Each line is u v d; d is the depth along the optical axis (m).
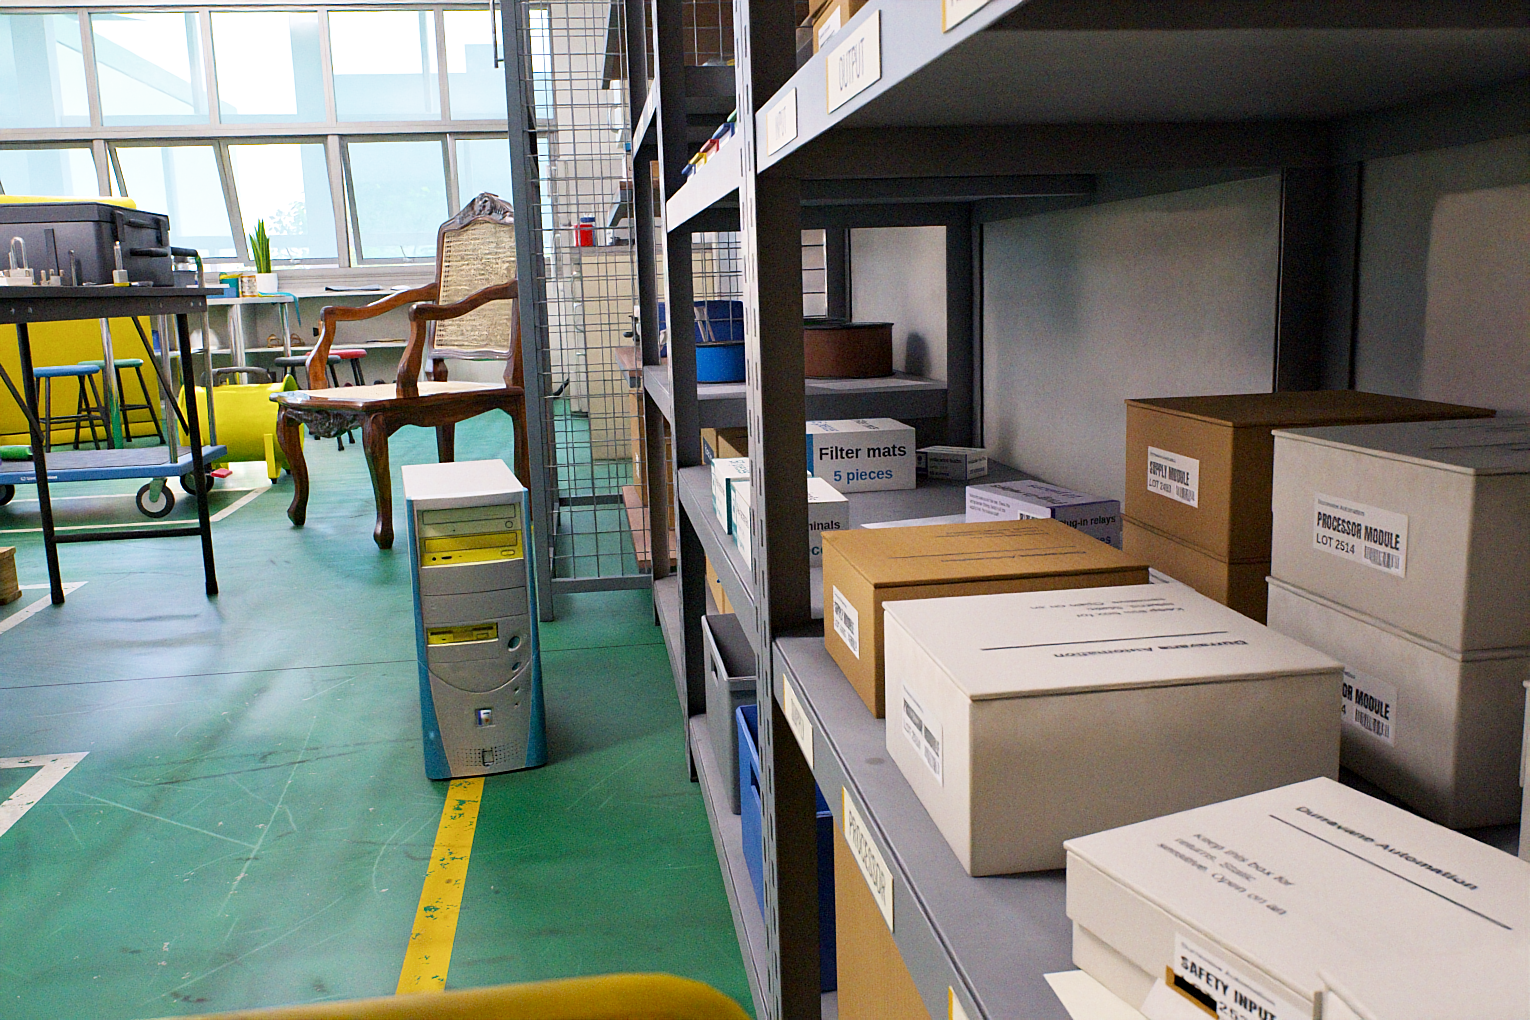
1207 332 1.173
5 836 1.767
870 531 0.881
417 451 5.994
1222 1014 0.394
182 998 1.341
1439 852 0.444
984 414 1.845
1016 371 1.698
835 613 0.847
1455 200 0.831
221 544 3.854
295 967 1.396
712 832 1.558
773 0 0.882
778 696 0.907
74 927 1.501
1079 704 0.538
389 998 0.204
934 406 1.883
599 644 2.632
